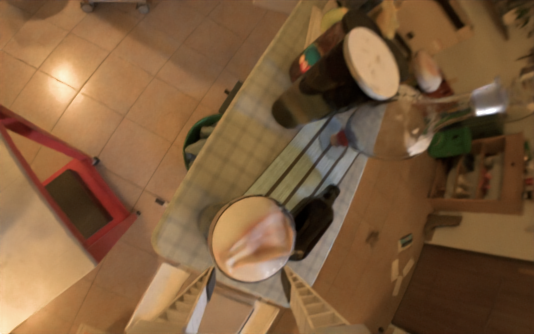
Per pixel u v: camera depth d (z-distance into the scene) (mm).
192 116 1179
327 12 340
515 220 1130
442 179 1860
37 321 965
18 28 882
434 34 1205
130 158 1098
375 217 1596
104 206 869
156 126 1129
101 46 1026
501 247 1167
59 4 936
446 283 1471
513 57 962
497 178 1377
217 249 176
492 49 1043
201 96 1189
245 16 1253
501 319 952
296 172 371
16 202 275
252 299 374
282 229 199
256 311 382
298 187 373
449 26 1073
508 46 932
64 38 966
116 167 1080
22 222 278
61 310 1006
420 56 275
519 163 1086
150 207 1132
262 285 360
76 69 998
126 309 1104
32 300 281
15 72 902
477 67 1251
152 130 1124
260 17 1283
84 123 1027
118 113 1073
